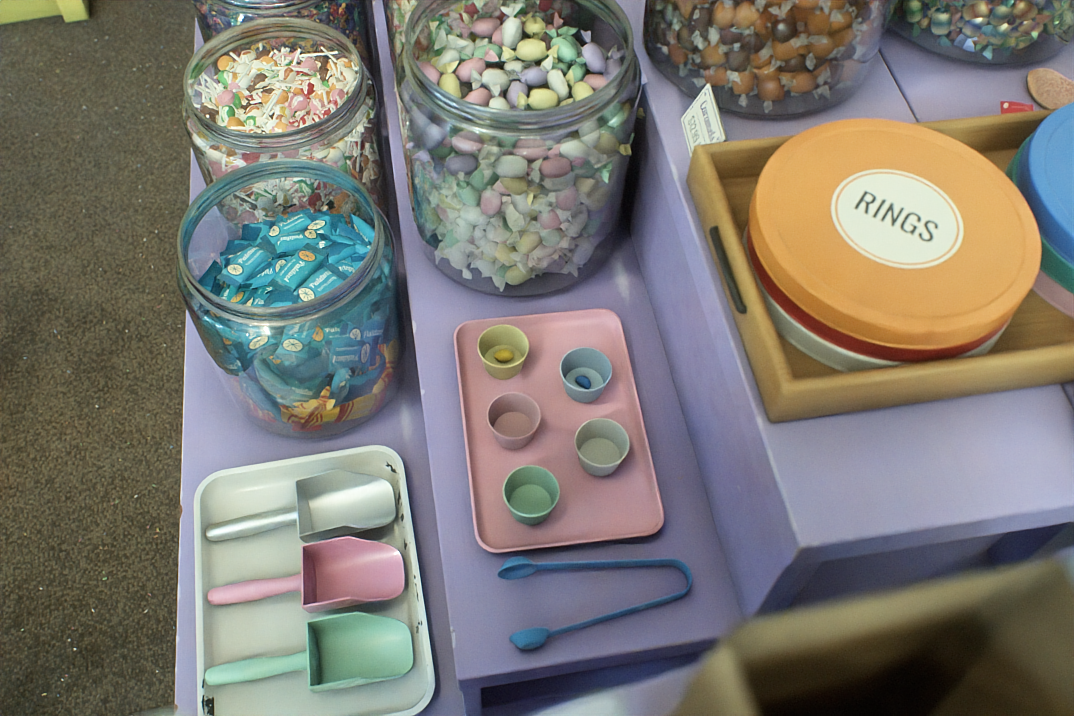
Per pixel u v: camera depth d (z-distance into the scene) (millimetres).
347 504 1084
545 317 987
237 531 1050
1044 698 303
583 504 886
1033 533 1017
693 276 838
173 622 1423
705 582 851
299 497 1061
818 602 1070
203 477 1113
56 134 1961
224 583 1042
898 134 791
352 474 1075
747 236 778
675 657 1052
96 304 1732
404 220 1070
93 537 1492
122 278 1766
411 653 993
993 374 714
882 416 727
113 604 1435
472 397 945
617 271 1039
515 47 950
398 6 1054
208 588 1030
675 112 902
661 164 894
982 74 944
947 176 767
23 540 1486
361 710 973
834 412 722
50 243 1806
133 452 1573
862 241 726
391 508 1073
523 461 908
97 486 1539
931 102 920
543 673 825
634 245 1053
